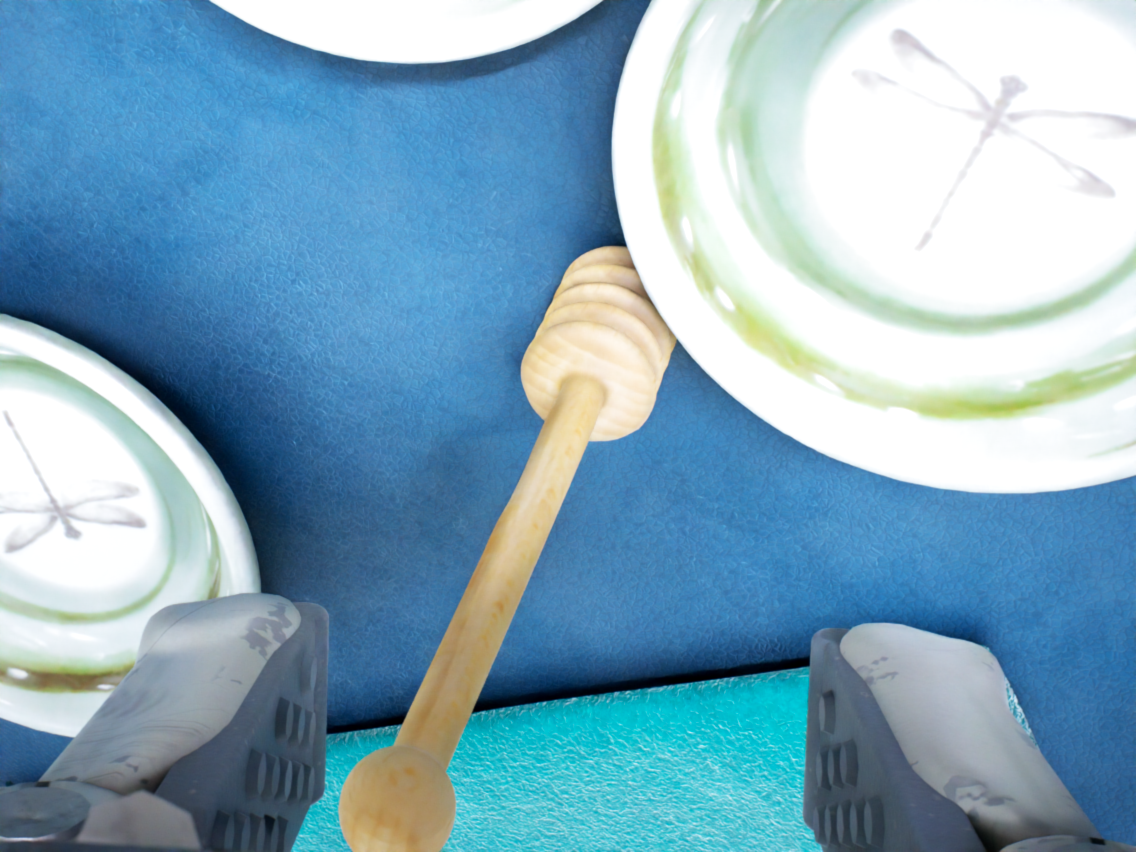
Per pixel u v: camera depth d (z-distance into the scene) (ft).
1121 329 0.733
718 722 0.927
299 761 0.386
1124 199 0.712
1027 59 0.695
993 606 0.870
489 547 0.663
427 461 0.939
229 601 0.397
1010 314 0.752
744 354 0.760
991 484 0.743
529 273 0.857
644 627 0.951
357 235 0.877
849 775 0.351
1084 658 0.869
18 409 0.974
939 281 0.757
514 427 0.909
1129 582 0.838
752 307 0.767
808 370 0.769
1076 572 0.844
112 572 1.019
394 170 0.850
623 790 0.985
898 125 0.726
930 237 0.748
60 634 1.048
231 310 0.927
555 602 0.963
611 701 0.957
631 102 0.704
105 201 0.915
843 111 0.730
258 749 0.340
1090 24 0.680
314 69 0.835
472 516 0.950
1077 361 0.744
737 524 0.895
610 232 0.829
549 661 0.987
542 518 0.681
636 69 0.696
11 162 0.920
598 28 0.777
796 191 0.753
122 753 0.314
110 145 0.895
